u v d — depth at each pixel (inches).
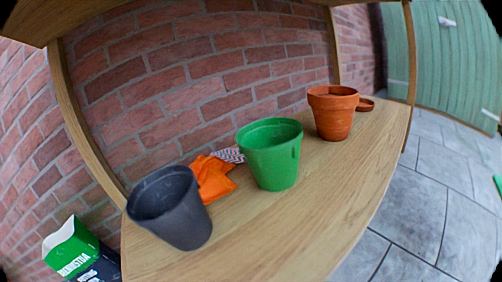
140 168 17.53
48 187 8.86
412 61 15.11
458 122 22.14
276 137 14.28
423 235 10.23
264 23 20.04
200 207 8.94
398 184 19.31
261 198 12.26
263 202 11.86
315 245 7.79
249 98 23.40
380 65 59.31
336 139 15.99
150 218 9.12
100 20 8.29
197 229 8.57
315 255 7.24
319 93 17.83
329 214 9.33
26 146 5.48
